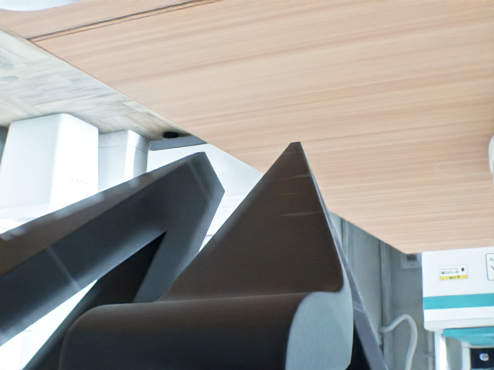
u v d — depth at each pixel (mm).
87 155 2524
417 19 424
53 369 117
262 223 97
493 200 804
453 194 782
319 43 455
